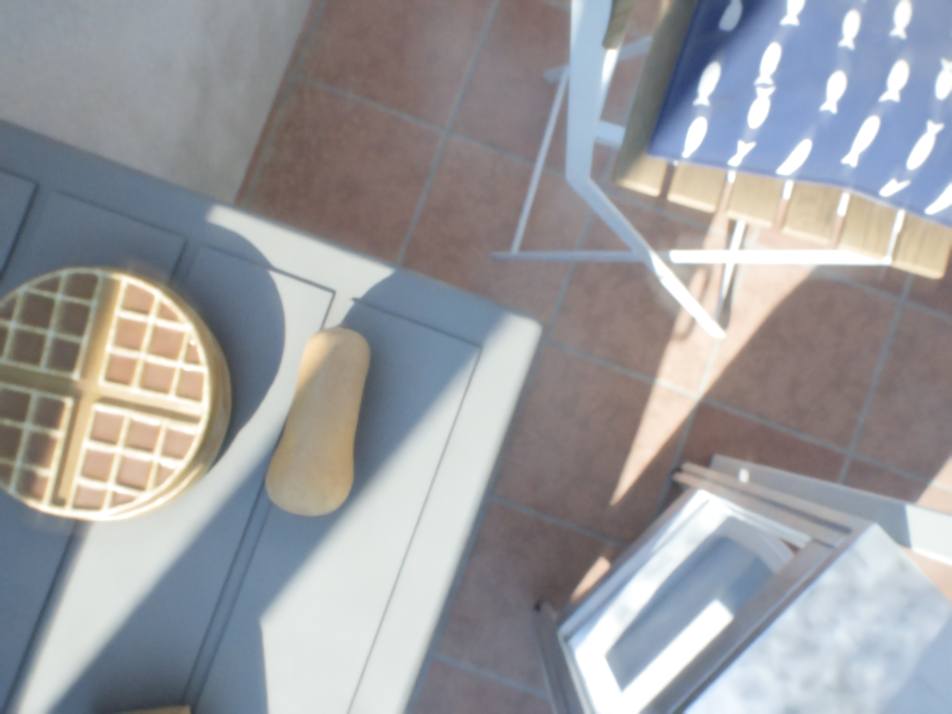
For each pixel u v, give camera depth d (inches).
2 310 14.09
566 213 37.67
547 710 36.68
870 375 37.83
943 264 19.67
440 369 15.80
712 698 18.98
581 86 14.17
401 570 15.73
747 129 16.97
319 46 37.59
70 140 23.26
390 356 15.78
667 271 26.98
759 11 16.35
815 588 19.17
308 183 37.32
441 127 37.64
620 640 30.89
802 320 37.83
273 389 15.68
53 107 21.97
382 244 37.32
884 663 19.15
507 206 37.59
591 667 31.00
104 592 15.41
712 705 18.97
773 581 20.99
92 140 24.34
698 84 17.06
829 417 37.68
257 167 37.28
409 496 15.68
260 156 37.30
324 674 15.48
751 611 20.60
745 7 16.49
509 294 37.42
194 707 15.49
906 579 19.25
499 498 37.01
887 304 38.00
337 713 15.46
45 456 14.04
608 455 37.26
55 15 20.72
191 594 15.46
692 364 37.57
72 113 22.90
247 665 15.44
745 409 37.56
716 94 17.10
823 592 19.17
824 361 37.78
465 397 15.92
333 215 37.30
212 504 15.55
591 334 37.47
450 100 37.71
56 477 14.01
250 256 15.89
